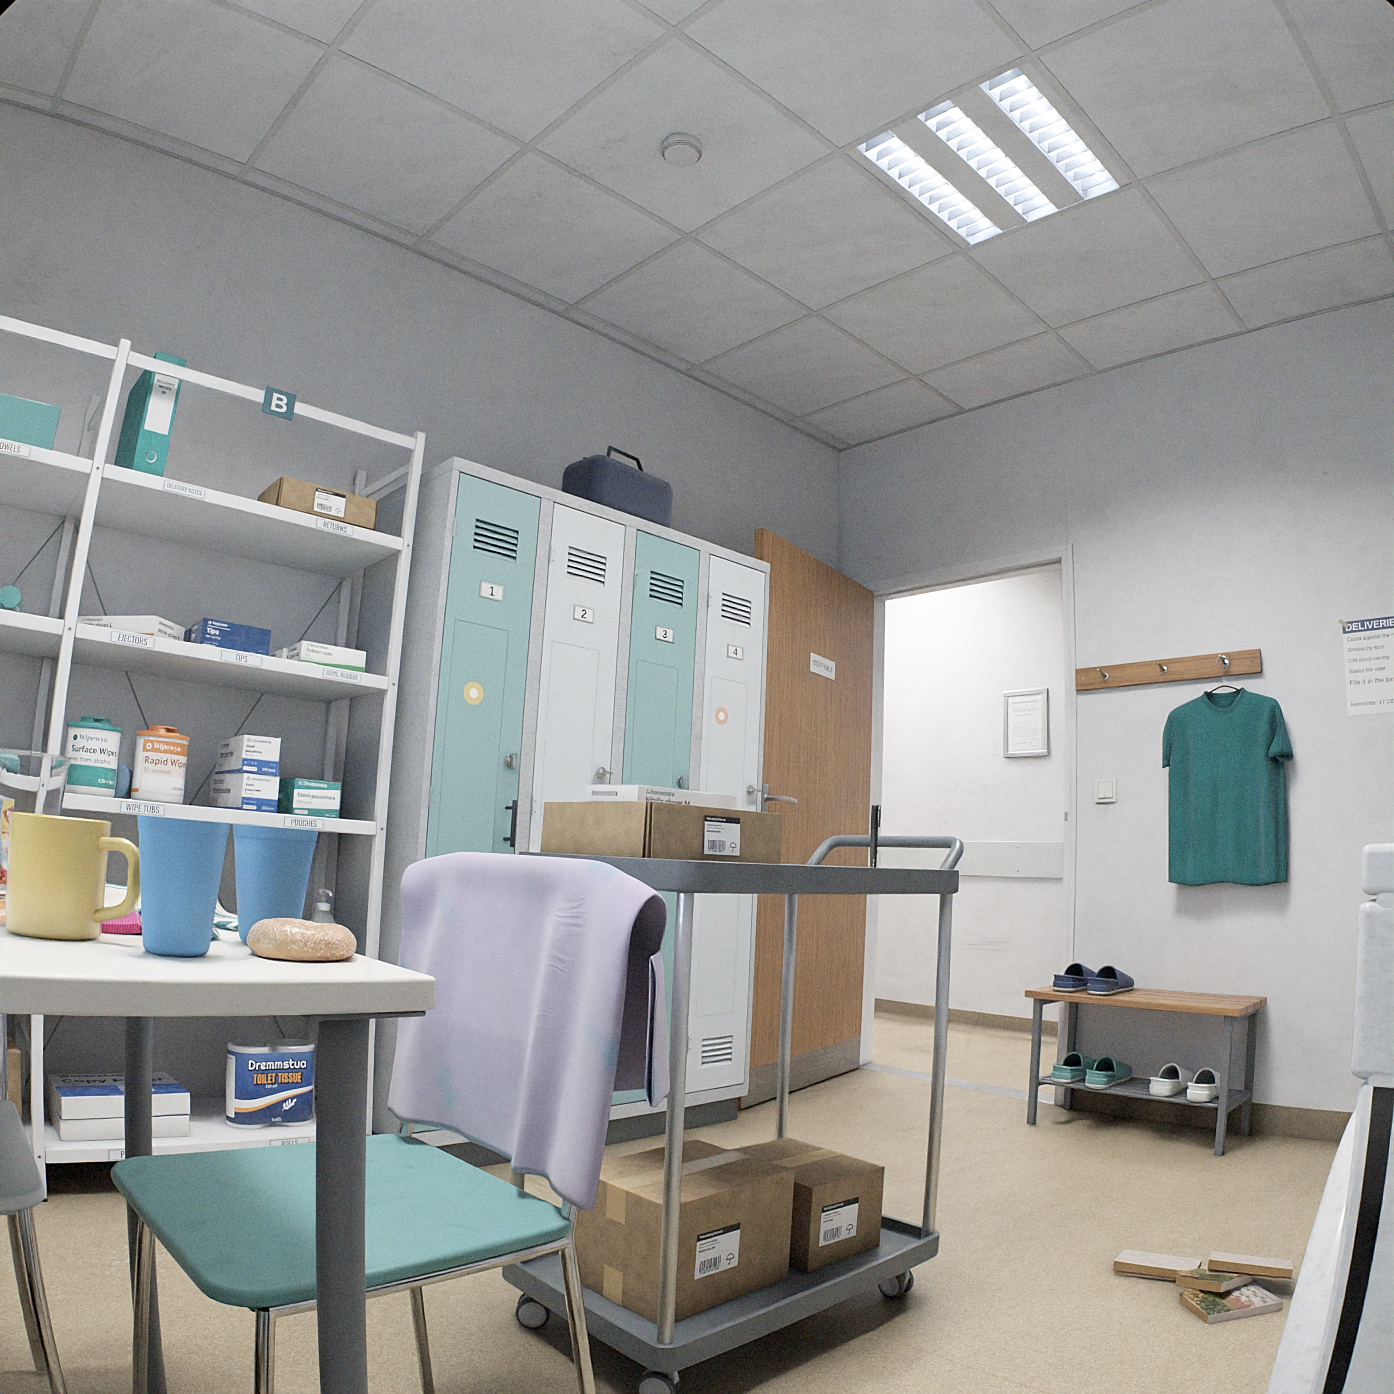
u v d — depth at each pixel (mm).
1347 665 2735
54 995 504
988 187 2517
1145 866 3156
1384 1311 376
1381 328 2710
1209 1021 2908
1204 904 2985
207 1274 706
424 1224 896
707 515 3795
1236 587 3037
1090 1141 2762
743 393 3905
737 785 3088
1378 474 2706
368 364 2827
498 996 1124
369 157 2474
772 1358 1451
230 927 861
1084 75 2034
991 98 2164
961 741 5162
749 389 3867
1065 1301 1643
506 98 2257
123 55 1956
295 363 2661
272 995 600
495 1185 1035
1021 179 2528
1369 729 2665
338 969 677
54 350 2177
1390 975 414
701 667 3016
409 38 2028
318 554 2487
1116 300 3002
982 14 1890
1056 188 2482
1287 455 2939
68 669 1855
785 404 3983
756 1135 2848
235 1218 840
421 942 1271
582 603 2715
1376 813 2618
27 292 2120
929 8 1893
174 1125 1964
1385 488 2687
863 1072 3807
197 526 2264
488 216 2770
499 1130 1080
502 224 2811
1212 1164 2447
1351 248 2494
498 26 2003
